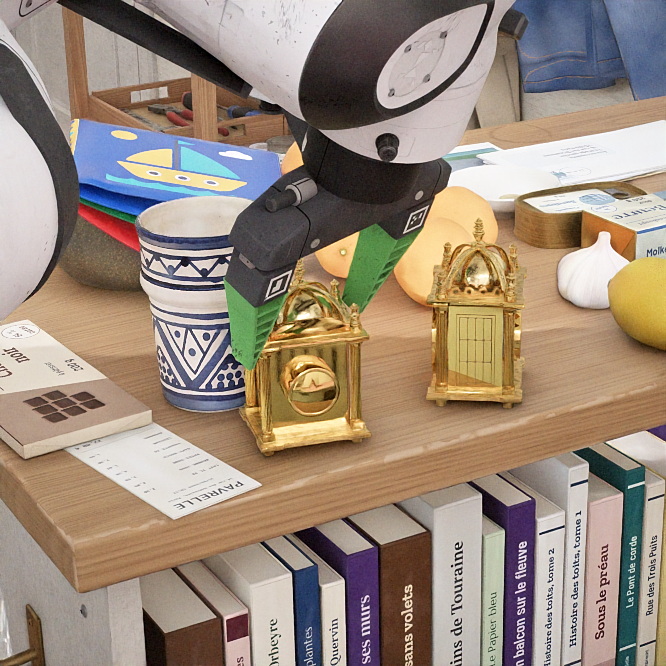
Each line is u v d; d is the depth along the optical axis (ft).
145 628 3.184
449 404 3.272
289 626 3.235
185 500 2.917
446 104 2.570
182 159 3.893
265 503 2.960
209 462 3.052
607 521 3.577
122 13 2.389
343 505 3.049
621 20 6.352
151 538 2.864
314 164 2.741
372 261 3.084
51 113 1.761
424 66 2.288
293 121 2.827
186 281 3.128
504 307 3.156
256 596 3.171
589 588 3.616
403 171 2.716
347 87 2.207
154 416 3.250
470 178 4.489
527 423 3.209
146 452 3.096
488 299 3.173
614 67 6.765
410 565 3.339
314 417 3.100
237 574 3.202
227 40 2.253
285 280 2.805
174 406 3.286
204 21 2.268
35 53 14.043
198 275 3.120
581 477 3.496
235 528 2.945
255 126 9.705
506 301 3.160
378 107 2.261
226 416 3.243
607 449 3.666
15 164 1.704
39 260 1.781
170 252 3.114
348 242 3.838
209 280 3.125
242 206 3.300
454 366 3.246
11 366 3.409
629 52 6.382
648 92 6.429
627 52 6.383
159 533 2.869
